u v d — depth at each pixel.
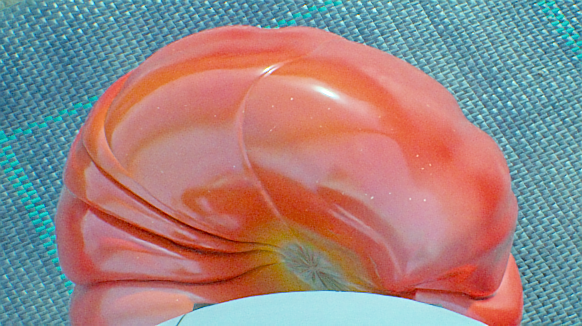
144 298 0.212
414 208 0.208
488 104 0.301
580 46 0.306
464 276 0.227
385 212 0.206
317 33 0.238
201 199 0.212
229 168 0.208
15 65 0.297
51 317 0.284
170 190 0.211
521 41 0.306
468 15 0.307
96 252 0.214
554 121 0.300
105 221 0.215
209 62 0.212
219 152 0.207
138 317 0.211
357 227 0.207
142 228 0.212
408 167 0.208
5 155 0.295
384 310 0.153
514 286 0.252
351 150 0.203
